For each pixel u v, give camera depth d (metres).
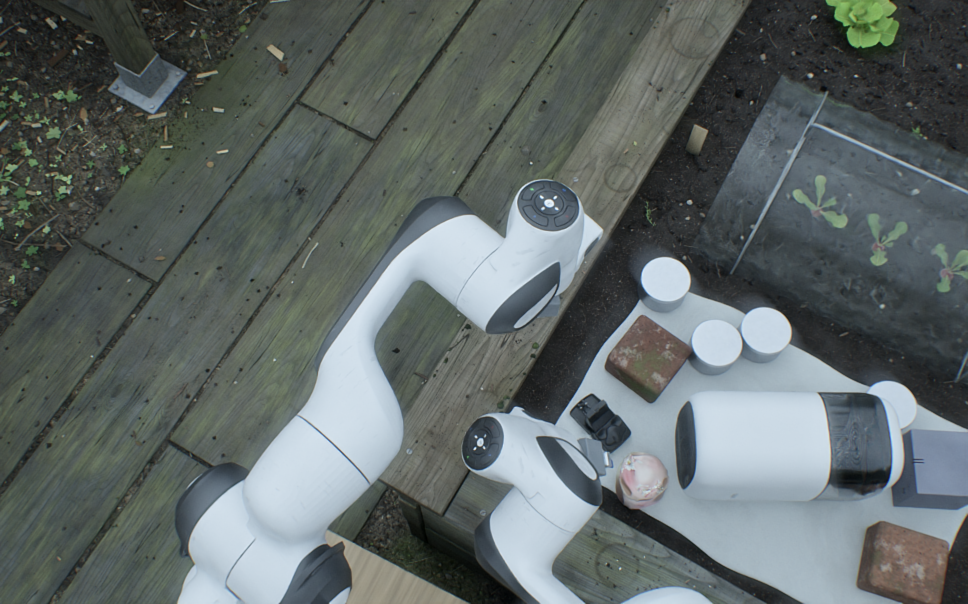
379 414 1.124
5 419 2.345
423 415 1.690
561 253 1.200
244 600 1.167
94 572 2.223
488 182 2.549
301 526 1.101
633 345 1.733
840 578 1.657
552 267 1.198
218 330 2.418
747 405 1.580
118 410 2.351
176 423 2.343
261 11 2.737
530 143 2.586
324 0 2.746
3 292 2.460
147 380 2.376
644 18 2.715
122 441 2.325
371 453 1.117
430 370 2.375
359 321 1.177
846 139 1.674
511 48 2.685
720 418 1.568
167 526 2.255
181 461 2.307
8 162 2.584
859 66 2.002
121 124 2.620
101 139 2.604
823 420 1.566
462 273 1.188
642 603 1.177
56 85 2.662
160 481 2.291
